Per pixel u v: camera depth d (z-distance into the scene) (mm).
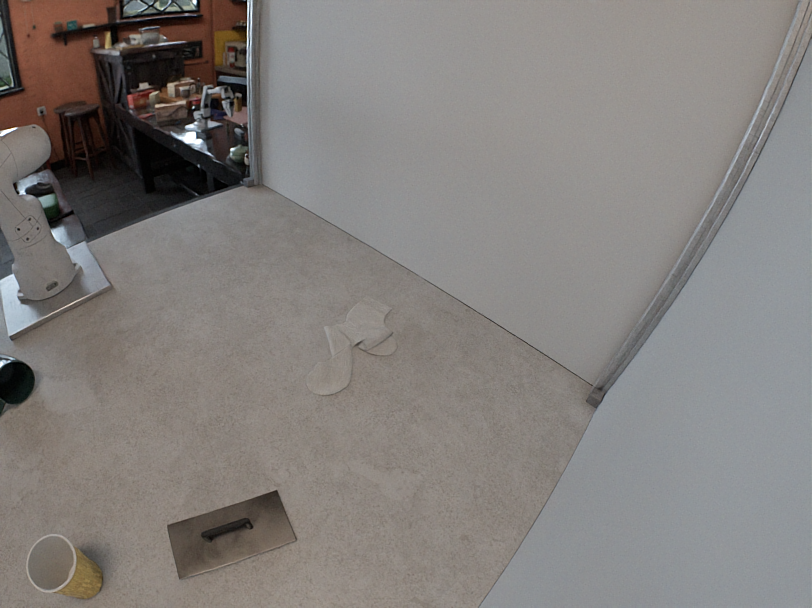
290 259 997
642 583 163
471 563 510
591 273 706
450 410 718
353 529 529
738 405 185
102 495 481
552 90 591
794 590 69
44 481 465
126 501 485
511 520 568
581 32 508
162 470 537
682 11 393
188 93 2312
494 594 443
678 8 395
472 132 733
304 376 728
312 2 804
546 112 618
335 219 1138
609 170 596
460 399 741
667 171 530
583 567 256
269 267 960
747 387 185
